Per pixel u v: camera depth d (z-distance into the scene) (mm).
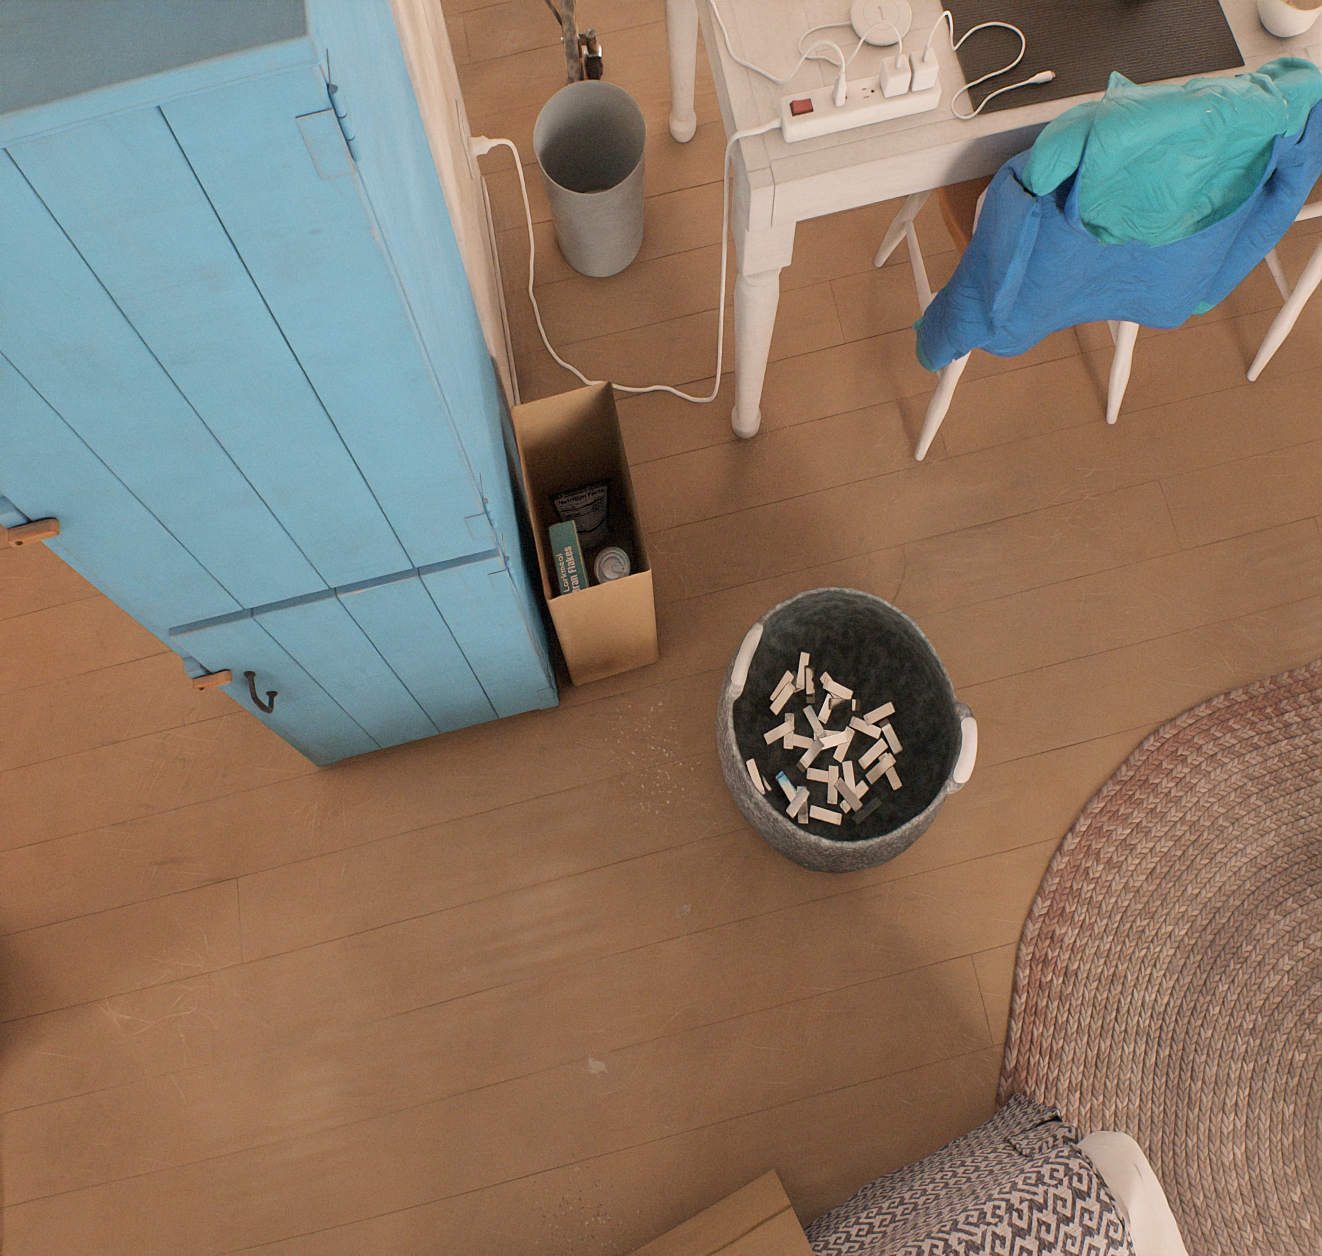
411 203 1158
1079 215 1538
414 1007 1997
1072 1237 1326
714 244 2455
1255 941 1993
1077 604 2194
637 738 2132
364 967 2019
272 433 1109
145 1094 1962
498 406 1876
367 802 2107
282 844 2087
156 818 2106
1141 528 2238
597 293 2424
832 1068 1954
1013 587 2207
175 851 2087
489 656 1780
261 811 2106
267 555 1322
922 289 2202
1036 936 2006
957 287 1776
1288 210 1697
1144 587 2201
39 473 1070
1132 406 2317
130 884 2071
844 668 2150
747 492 2279
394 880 2063
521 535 1892
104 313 905
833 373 2355
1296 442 2287
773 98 1638
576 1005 1993
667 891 2047
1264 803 2067
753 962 2008
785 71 1652
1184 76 1638
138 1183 1918
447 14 2657
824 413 2328
